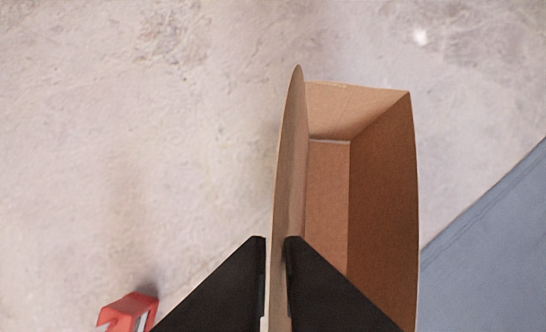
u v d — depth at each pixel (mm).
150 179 230
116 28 267
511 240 214
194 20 268
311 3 272
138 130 241
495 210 220
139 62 257
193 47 261
